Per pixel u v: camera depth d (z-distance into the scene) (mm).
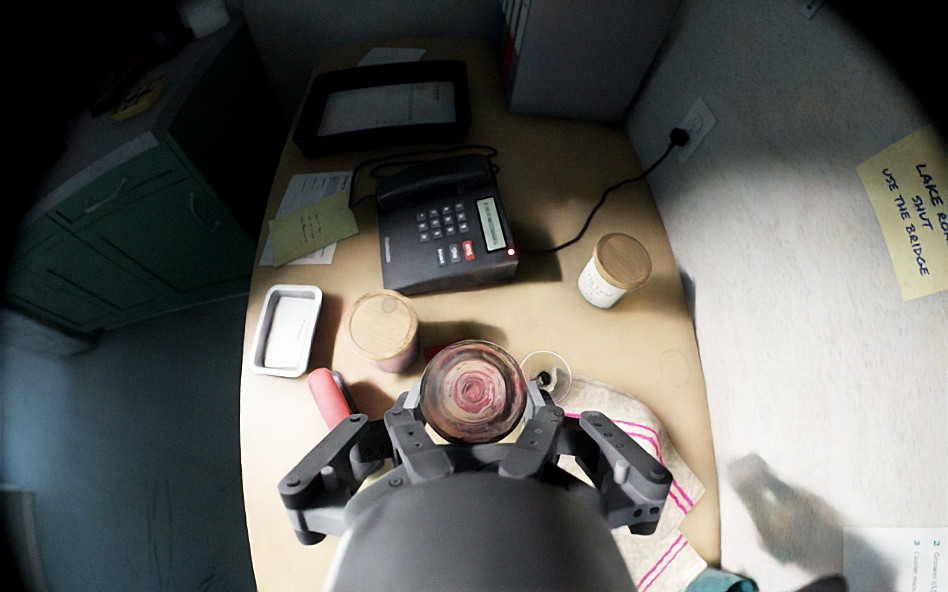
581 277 494
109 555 863
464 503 61
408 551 52
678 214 523
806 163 251
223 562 984
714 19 268
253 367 403
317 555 404
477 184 456
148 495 963
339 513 100
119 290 745
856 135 173
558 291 509
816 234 271
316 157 497
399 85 545
